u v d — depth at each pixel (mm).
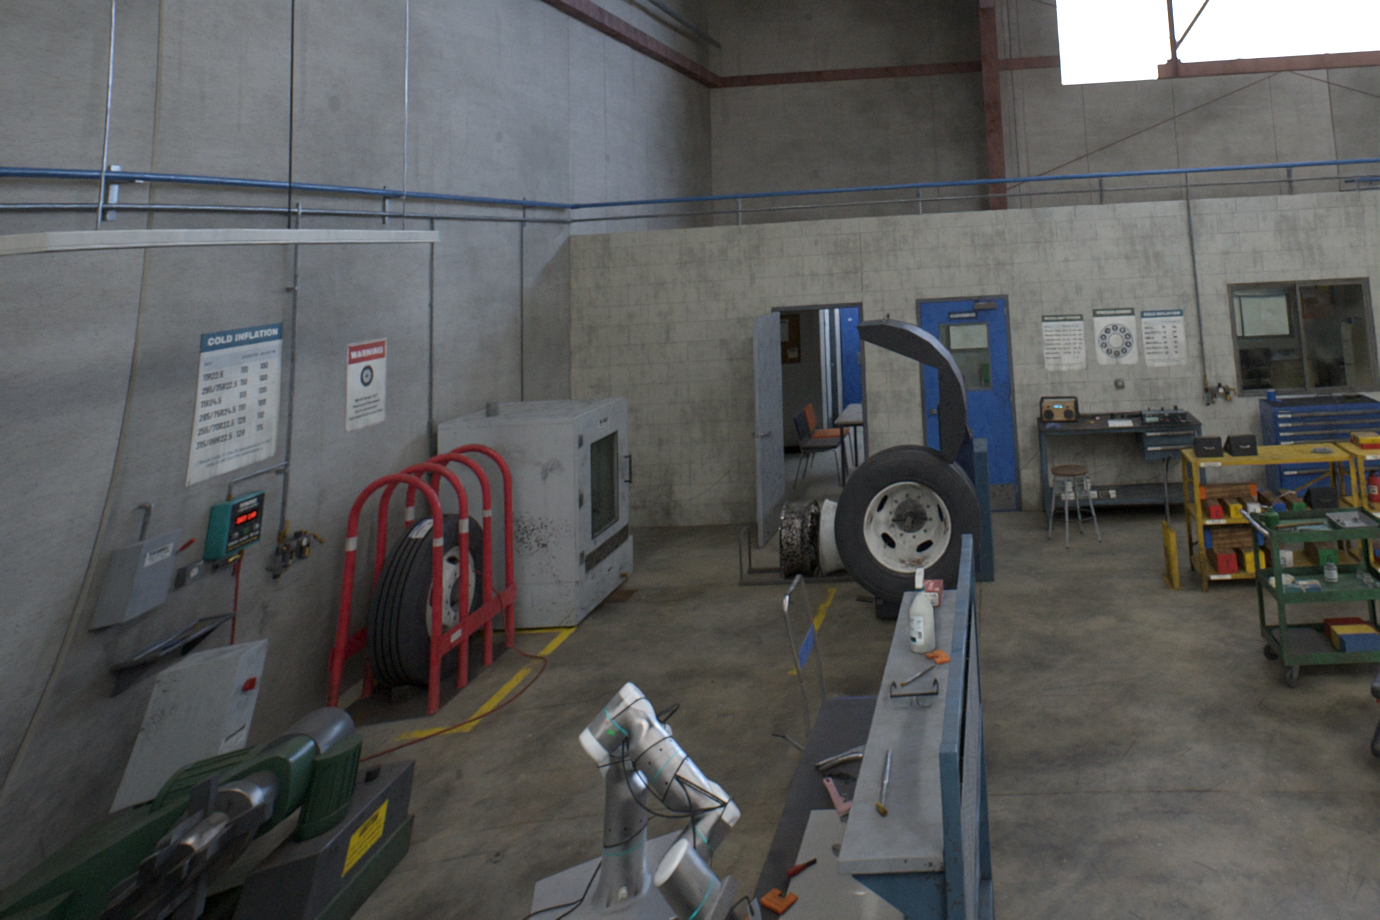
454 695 6422
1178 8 15859
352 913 4674
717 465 10103
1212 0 15848
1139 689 5930
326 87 6752
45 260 4880
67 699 5146
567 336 10287
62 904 4493
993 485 9932
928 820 2515
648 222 12894
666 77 13974
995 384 10056
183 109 5575
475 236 8584
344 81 6946
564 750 5616
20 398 4812
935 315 10174
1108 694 5887
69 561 5045
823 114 15994
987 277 10204
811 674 6385
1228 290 10091
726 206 15882
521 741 5764
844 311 15113
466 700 6348
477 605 7056
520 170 9481
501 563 7457
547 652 6985
